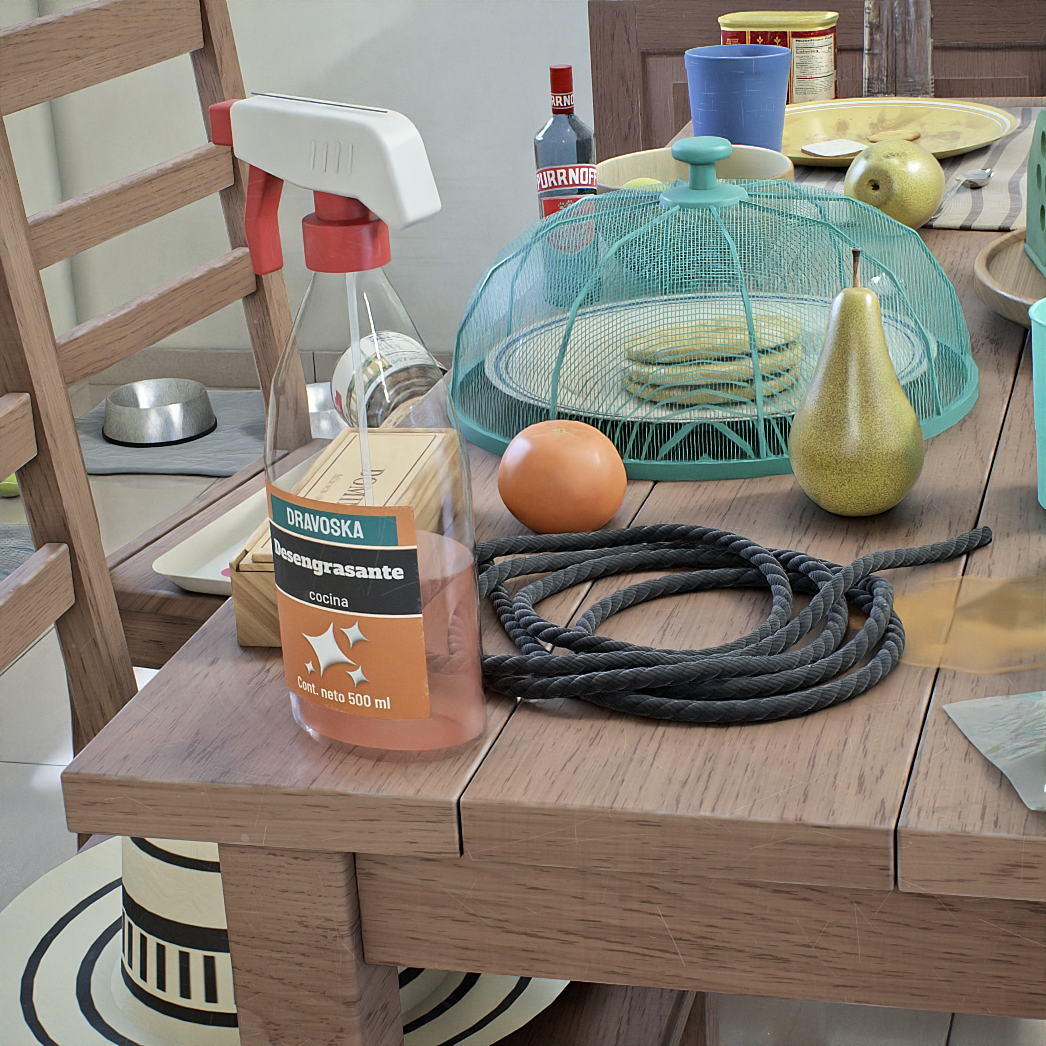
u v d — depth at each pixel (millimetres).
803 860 943
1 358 1553
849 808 944
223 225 4047
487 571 1151
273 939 1073
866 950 1014
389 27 3859
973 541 1180
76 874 1549
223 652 1124
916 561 1155
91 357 2080
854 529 1222
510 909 1051
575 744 1011
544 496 1212
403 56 3869
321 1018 1081
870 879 938
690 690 1040
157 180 2172
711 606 1140
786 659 1052
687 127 2170
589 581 1180
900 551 1148
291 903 1064
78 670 1619
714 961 1034
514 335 1497
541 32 3800
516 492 1219
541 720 1035
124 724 1057
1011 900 989
